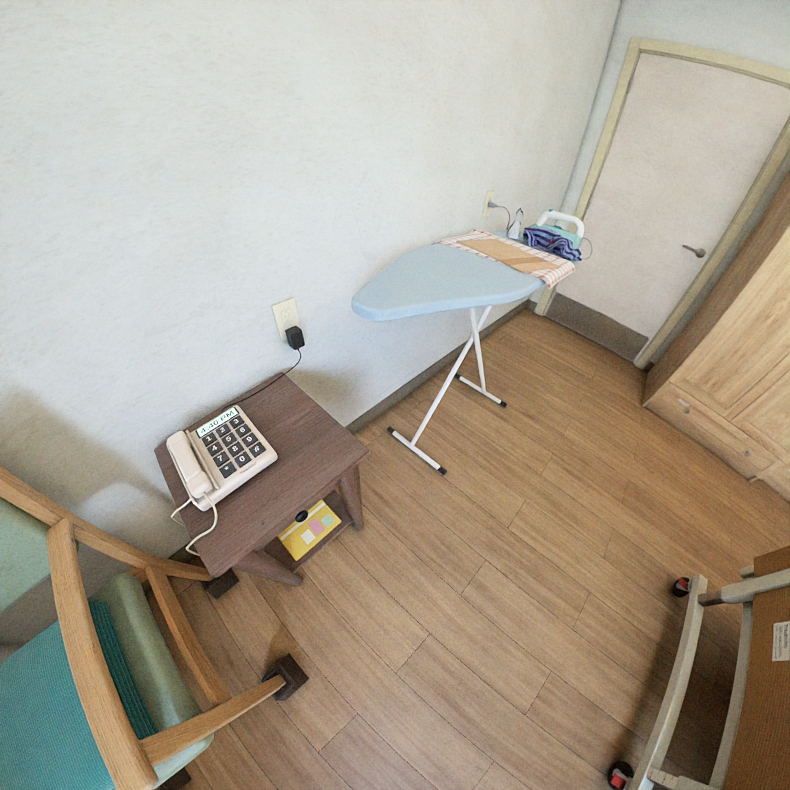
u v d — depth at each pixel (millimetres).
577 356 1956
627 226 1464
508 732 616
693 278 1326
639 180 1239
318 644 793
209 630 778
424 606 891
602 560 983
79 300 338
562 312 2195
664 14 544
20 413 328
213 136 341
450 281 598
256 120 368
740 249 1023
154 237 380
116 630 375
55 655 273
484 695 697
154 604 800
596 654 751
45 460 398
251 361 712
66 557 296
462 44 477
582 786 475
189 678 664
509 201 1165
